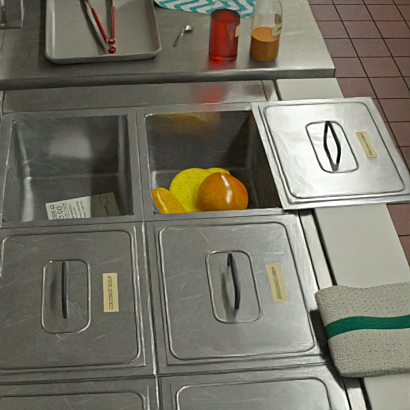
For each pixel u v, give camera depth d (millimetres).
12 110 1657
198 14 1921
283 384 1187
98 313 1270
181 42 1827
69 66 1743
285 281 1334
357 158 1562
